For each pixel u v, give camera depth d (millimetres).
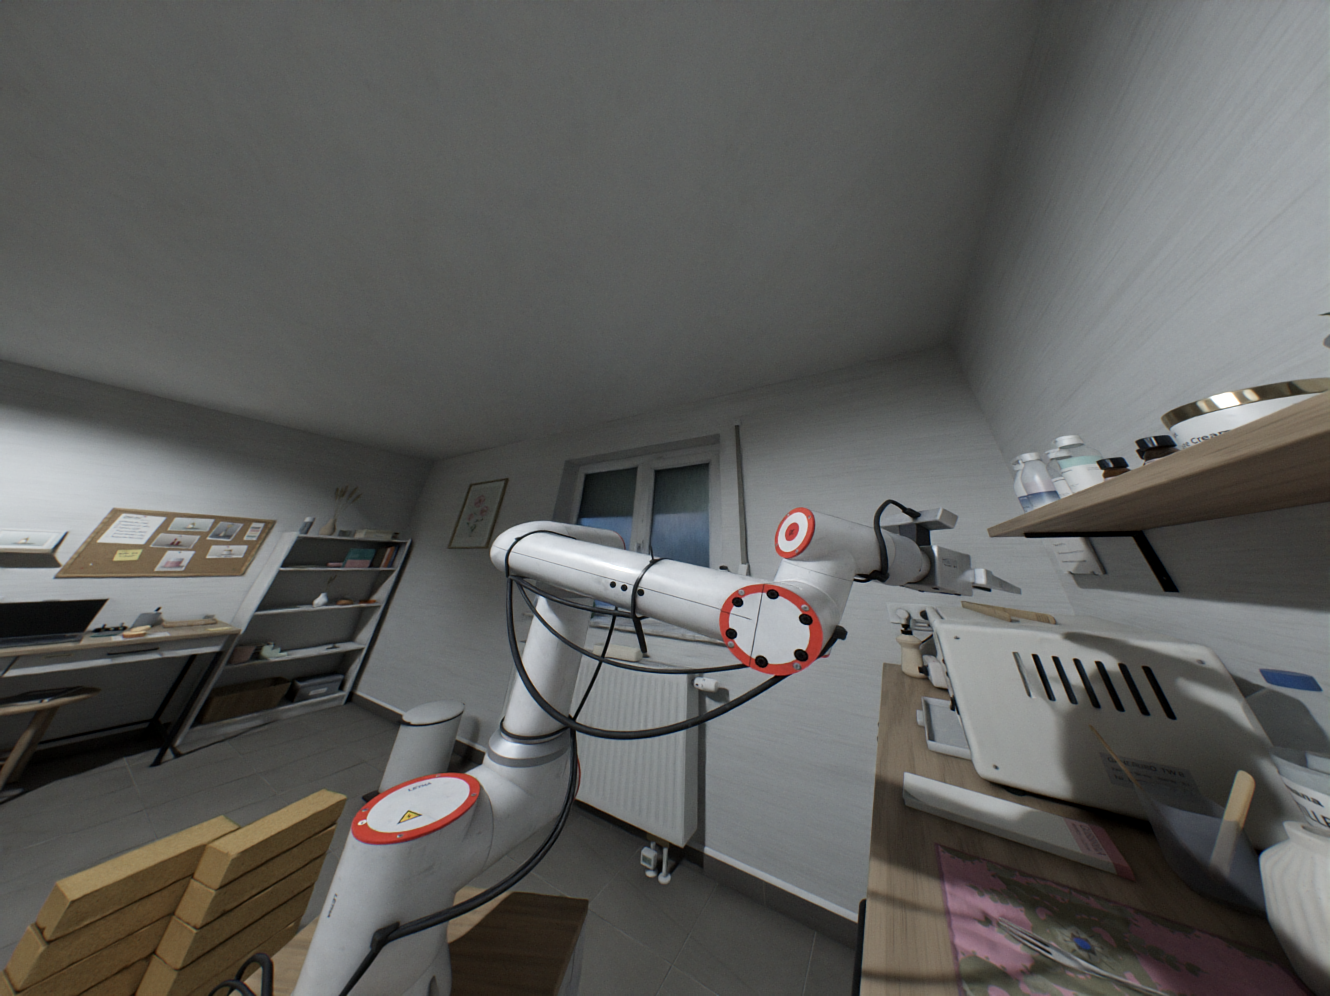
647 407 2167
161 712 1915
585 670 1507
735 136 788
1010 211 829
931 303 1271
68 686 1747
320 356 1688
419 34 645
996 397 1159
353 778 1577
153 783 1514
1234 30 361
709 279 1185
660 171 862
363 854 326
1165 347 521
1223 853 343
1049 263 735
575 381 1873
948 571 381
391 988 299
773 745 1185
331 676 2408
